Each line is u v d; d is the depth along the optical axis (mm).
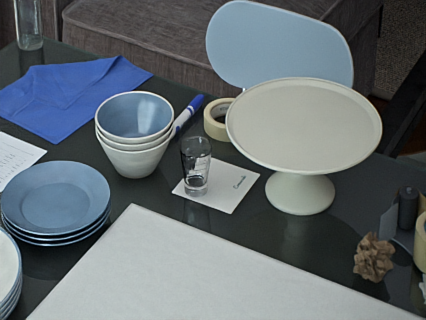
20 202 1954
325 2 3300
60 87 2305
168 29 3183
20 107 2253
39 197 1969
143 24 3230
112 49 3234
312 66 2390
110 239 1892
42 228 1886
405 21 4294
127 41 3190
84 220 1896
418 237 1788
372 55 3739
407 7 4383
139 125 2095
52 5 3334
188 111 2183
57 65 2351
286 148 1883
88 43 3283
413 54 4093
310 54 2388
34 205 1951
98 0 3341
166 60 3131
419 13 4340
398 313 1717
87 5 3328
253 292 1770
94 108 2240
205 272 1813
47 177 2004
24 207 1948
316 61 2380
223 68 2506
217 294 1770
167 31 3178
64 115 2223
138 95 2093
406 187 1883
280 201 1952
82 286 1799
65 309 1758
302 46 2398
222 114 2200
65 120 2209
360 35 3599
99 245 1880
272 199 1964
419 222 1808
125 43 3201
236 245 1864
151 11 3266
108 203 1919
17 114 2235
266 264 1822
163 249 1864
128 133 2095
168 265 1831
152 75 2332
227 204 1970
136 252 1861
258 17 2442
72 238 1887
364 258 1769
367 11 3541
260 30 2447
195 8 3248
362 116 1951
